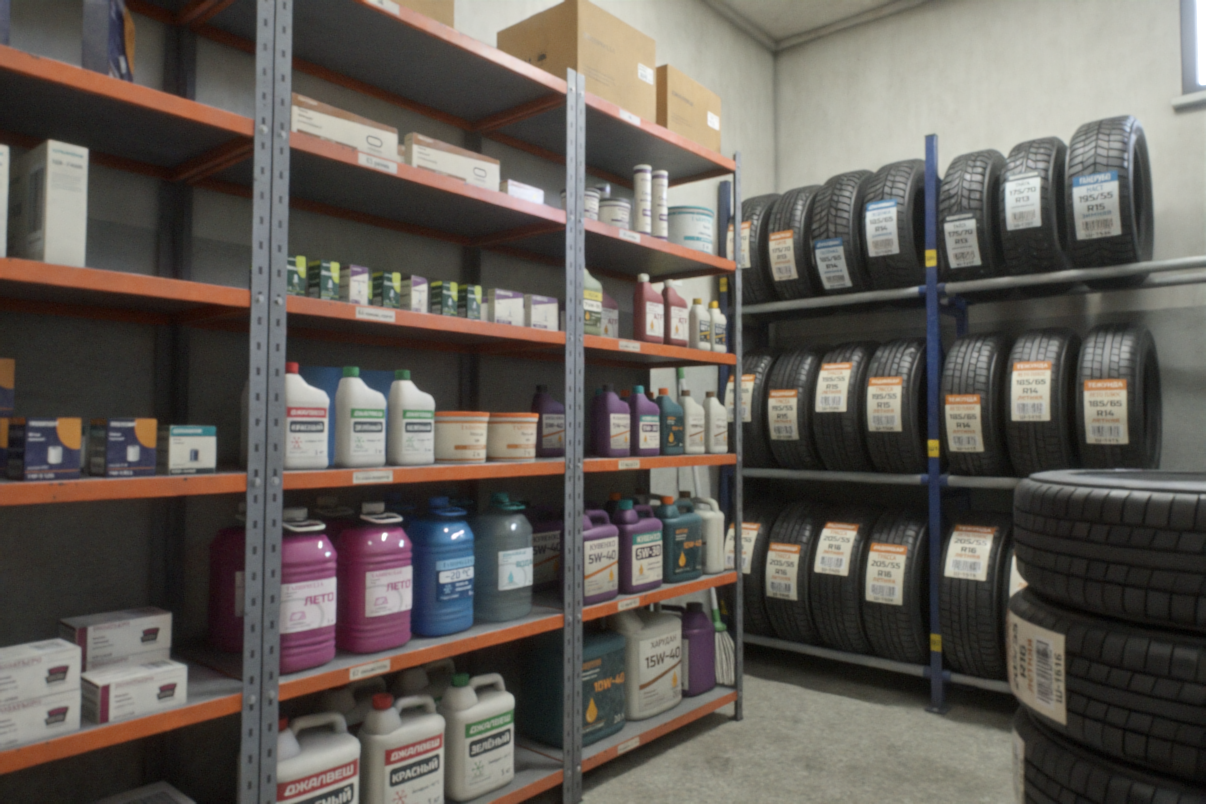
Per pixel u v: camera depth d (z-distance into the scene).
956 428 2.947
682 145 2.764
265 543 1.626
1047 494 1.323
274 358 1.650
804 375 3.382
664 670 2.708
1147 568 1.164
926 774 2.490
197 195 1.996
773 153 4.187
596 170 3.081
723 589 3.530
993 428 2.903
